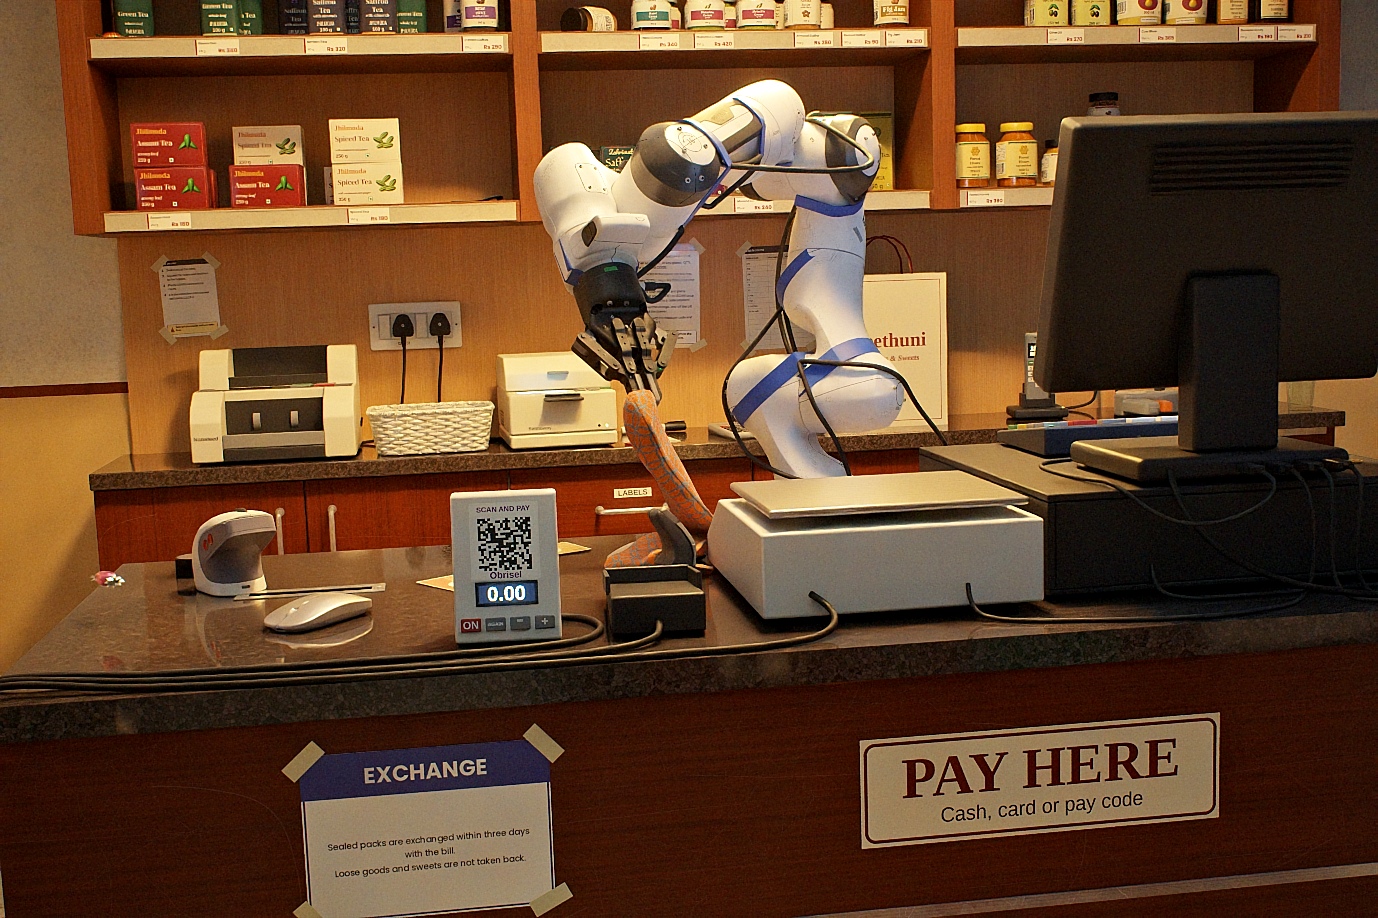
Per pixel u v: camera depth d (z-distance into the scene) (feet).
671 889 4.615
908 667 4.571
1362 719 4.884
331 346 10.062
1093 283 5.060
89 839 4.345
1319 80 10.265
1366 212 5.102
